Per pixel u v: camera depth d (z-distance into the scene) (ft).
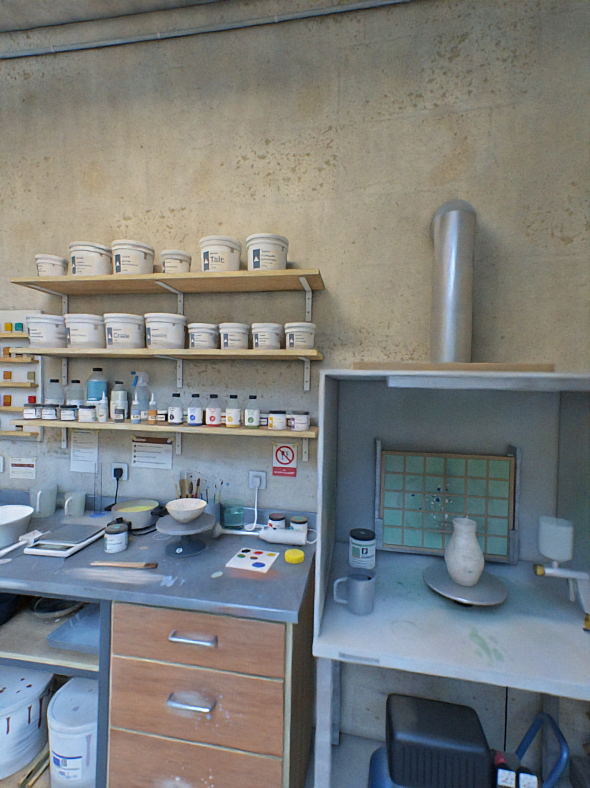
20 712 4.674
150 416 5.326
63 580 4.023
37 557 4.539
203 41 5.782
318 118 5.515
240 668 3.669
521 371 3.195
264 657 3.625
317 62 5.496
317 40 5.493
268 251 4.993
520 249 5.083
